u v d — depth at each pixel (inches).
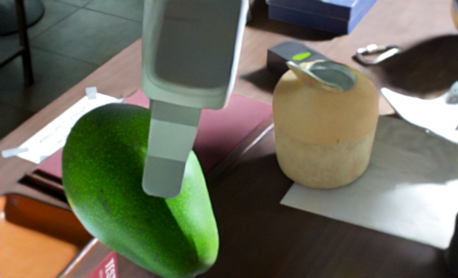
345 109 35.91
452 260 33.39
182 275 17.39
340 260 34.42
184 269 17.30
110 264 29.32
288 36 49.37
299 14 50.15
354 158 37.13
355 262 34.31
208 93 14.39
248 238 35.52
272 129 41.62
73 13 134.80
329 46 48.43
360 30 49.98
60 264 34.01
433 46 48.49
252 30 49.96
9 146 40.78
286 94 36.72
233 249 34.98
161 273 17.41
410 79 45.58
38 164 39.07
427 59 47.30
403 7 52.42
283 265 34.21
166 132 16.15
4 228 35.75
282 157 37.97
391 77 45.74
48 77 119.19
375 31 49.89
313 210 36.93
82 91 44.70
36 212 36.20
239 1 14.33
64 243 35.02
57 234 35.46
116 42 127.07
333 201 37.40
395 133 41.52
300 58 44.81
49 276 33.46
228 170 38.92
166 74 14.26
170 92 14.40
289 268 34.07
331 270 33.96
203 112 42.09
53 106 43.57
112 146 17.38
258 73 46.07
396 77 45.74
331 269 34.00
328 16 49.25
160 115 16.00
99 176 17.30
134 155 17.29
